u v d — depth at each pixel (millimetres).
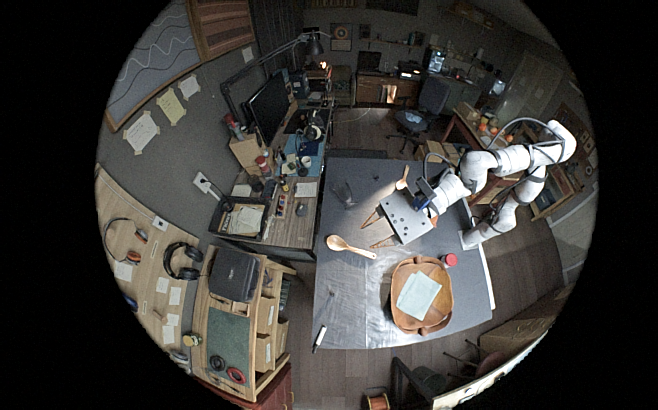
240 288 542
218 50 613
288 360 834
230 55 781
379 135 2548
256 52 1074
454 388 556
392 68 2797
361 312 569
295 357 859
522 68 1794
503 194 1899
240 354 418
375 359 874
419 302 572
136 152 323
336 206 883
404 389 658
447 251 728
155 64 282
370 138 2490
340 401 604
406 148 2383
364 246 753
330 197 917
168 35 274
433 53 2175
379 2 1779
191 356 318
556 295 631
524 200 387
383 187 968
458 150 1991
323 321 540
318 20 2074
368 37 2189
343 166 1061
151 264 337
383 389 679
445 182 337
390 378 749
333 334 508
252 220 840
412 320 515
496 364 408
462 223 823
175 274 408
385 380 739
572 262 847
